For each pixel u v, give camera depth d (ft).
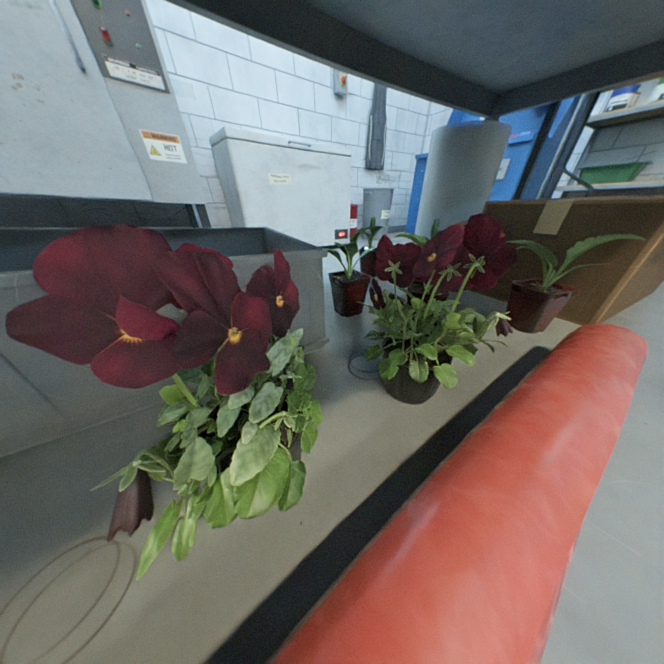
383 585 0.428
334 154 6.950
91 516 0.760
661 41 2.498
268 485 0.554
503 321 0.897
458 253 0.908
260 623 0.578
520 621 0.414
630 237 1.357
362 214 10.807
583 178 6.763
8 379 0.808
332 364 1.404
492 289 2.367
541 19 2.117
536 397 0.817
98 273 0.352
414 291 1.682
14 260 1.399
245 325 0.514
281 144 6.023
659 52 2.518
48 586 0.641
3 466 0.898
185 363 0.372
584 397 0.812
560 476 0.594
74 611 0.604
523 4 1.952
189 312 0.382
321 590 0.620
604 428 0.736
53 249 0.325
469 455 0.648
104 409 0.990
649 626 0.605
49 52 3.374
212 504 0.514
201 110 6.524
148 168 4.376
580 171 6.796
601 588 0.650
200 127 6.636
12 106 3.384
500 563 0.452
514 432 0.690
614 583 0.660
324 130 8.423
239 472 0.485
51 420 0.917
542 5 1.972
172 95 4.201
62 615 0.600
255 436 0.554
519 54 2.587
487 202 2.216
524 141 6.548
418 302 0.956
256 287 0.587
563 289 1.717
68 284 0.340
